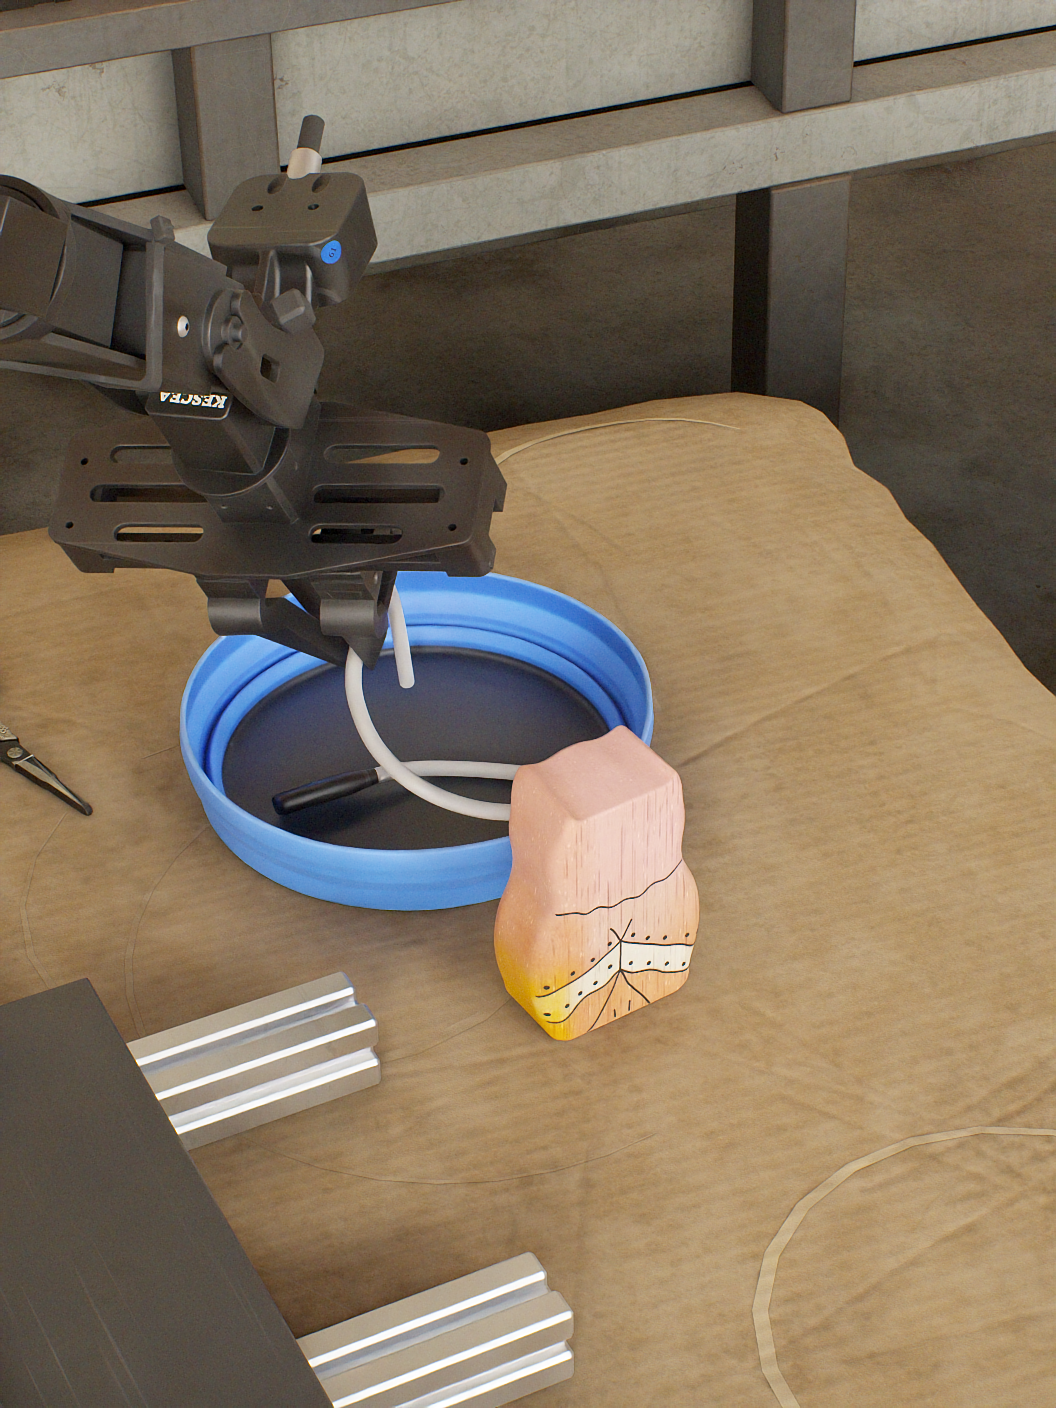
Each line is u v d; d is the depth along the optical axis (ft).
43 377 10.548
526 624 4.135
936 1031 3.586
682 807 3.487
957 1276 3.290
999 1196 3.380
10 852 3.866
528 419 10.290
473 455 3.373
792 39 7.852
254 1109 3.457
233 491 3.293
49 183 7.595
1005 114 8.202
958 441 10.143
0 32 6.113
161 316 2.955
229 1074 3.411
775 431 4.621
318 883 3.754
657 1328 3.240
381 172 7.761
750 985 3.653
